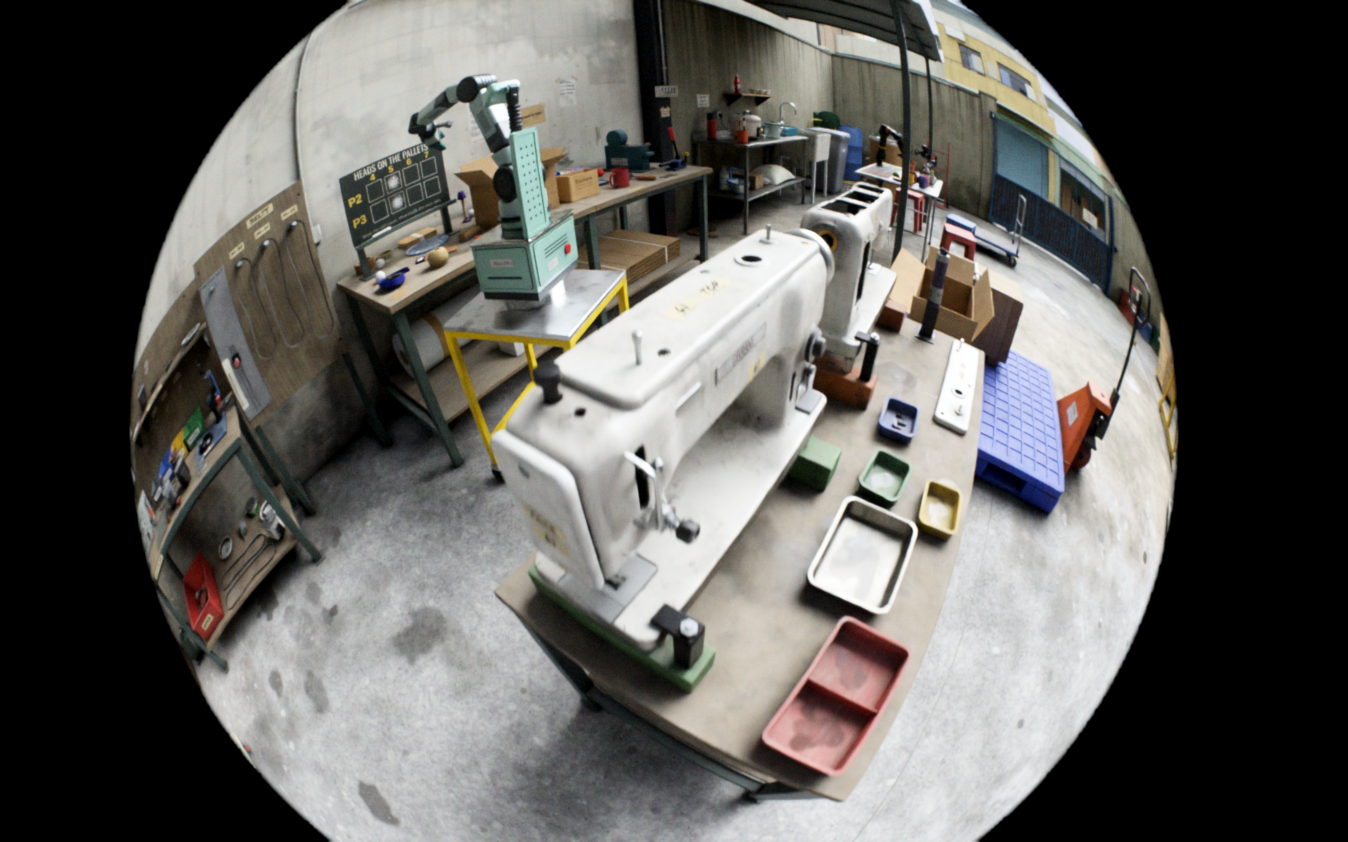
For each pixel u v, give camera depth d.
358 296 1.435
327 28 0.583
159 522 0.636
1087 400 1.321
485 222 1.726
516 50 1.680
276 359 1.251
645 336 0.383
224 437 0.974
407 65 1.256
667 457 0.383
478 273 1.196
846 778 0.386
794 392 0.642
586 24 1.878
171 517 0.679
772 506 0.729
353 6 0.565
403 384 1.941
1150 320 2.545
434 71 1.405
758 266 0.479
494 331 1.224
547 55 1.851
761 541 0.682
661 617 0.448
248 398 1.168
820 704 0.476
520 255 1.116
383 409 2.107
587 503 0.330
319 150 1.171
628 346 0.373
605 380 0.341
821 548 0.626
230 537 1.271
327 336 1.411
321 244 1.446
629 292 2.402
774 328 0.501
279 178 1.060
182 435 0.945
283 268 1.133
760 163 4.318
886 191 0.886
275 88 0.638
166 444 0.839
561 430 0.323
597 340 0.383
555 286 1.291
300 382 1.390
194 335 0.858
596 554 0.377
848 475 0.763
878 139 4.262
